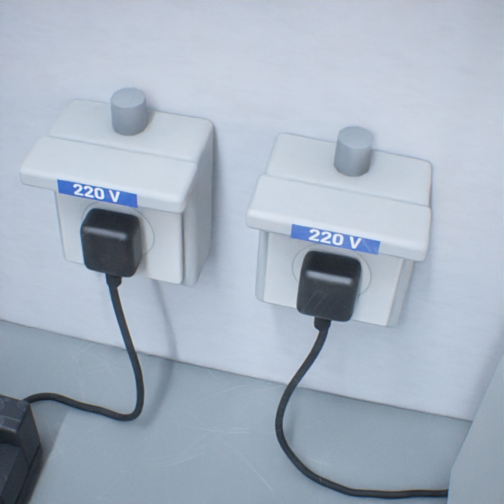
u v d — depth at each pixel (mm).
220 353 718
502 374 530
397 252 477
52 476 648
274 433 689
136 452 668
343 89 509
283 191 495
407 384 693
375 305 551
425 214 488
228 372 729
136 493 643
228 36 500
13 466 591
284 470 665
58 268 687
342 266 515
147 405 700
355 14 471
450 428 699
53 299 718
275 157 519
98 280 686
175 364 731
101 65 535
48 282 703
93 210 537
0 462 591
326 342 678
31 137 592
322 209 486
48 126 581
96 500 636
